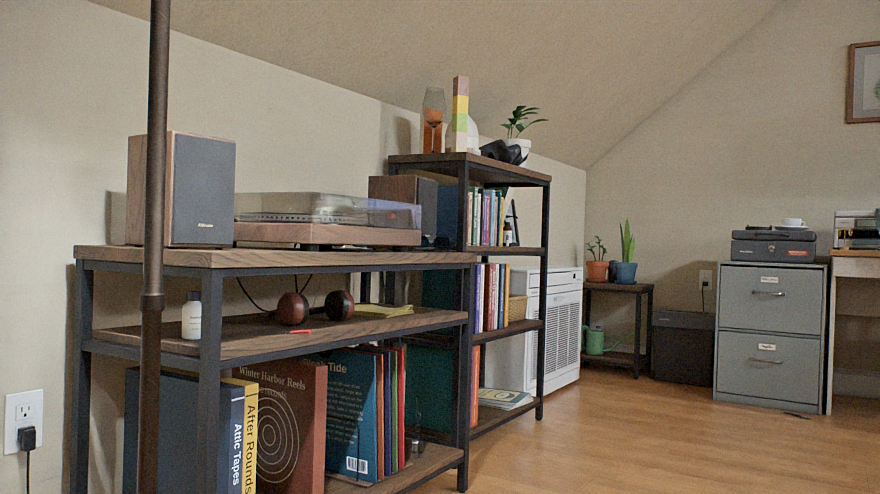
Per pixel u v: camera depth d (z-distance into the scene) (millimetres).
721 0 3115
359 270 1449
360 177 2164
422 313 1809
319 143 1987
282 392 1504
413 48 2104
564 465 2177
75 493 1296
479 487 1957
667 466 2200
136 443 1342
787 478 2121
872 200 3361
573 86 3000
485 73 2477
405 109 2378
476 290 2220
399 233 1609
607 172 4067
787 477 2130
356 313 1726
